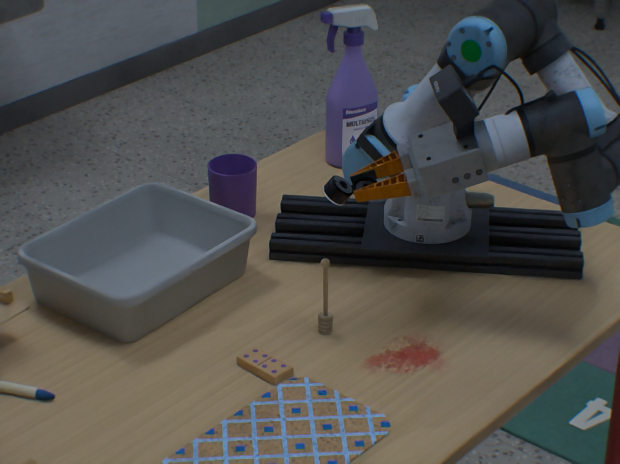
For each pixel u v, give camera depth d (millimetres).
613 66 4566
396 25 4895
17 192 3750
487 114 4220
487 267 1973
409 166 1719
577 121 1655
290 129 4117
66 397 1710
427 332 1843
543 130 1657
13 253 3458
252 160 2111
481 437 1664
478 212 2065
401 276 1971
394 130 1802
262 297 1919
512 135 1660
